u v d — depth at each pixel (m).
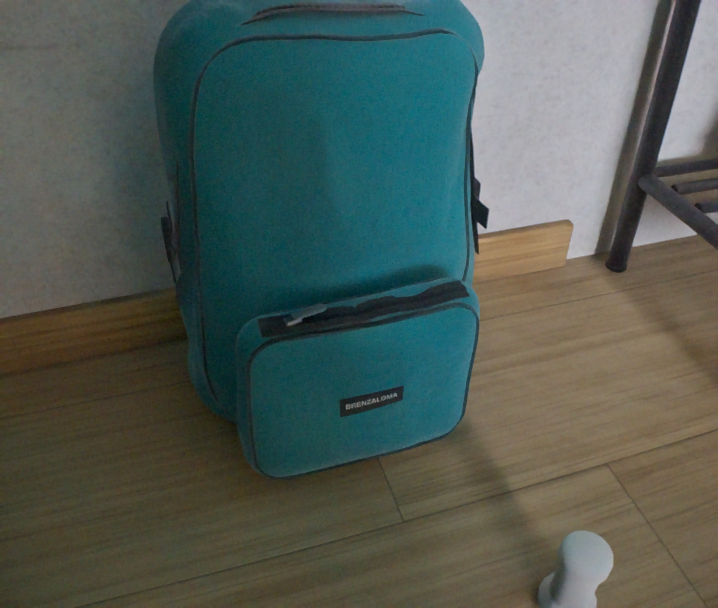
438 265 0.492
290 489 0.523
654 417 0.583
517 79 0.607
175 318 0.634
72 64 0.484
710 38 0.643
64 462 0.538
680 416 0.584
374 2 0.416
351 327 0.429
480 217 0.500
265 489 0.522
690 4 0.568
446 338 0.452
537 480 0.531
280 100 0.385
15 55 0.468
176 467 0.537
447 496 0.519
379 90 0.402
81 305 0.603
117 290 0.612
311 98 0.390
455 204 0.477
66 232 0.563
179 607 0.447
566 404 0.595
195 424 0.572
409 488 0.525
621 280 0.738
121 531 0.491
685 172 0.694
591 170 0.699
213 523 0.498
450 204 0.474
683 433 0.569
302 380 0.433
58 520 0.496
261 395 0.436
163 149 0.426
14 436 0.557
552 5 0.572
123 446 0.552
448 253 0.492
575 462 0.545
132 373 0.618
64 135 0.514
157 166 0.553
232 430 0.568
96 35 0.478
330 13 0.390
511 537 0.492
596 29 0.600
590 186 0.712
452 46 0.406
